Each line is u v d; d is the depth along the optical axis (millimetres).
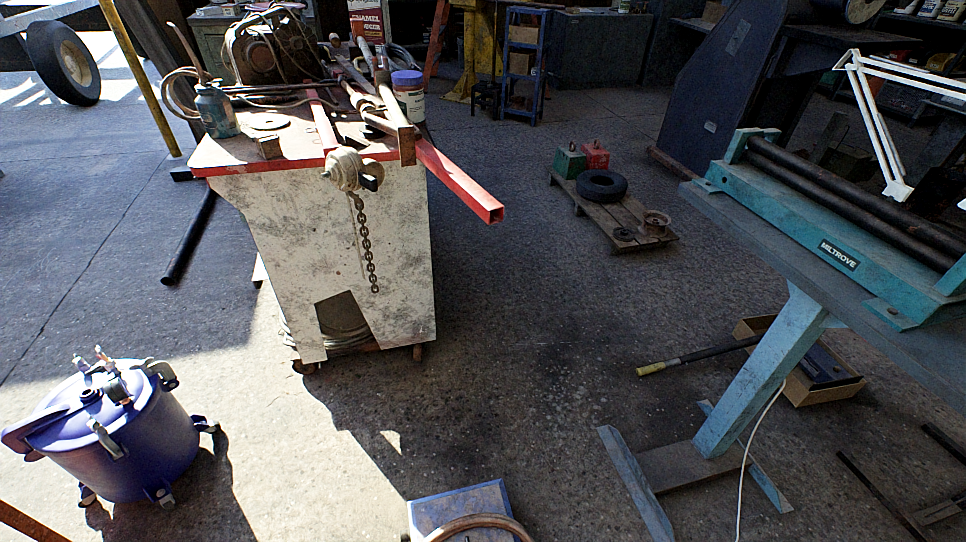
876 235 884
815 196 991
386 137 1223
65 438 1100
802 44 2383
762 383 1165
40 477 1393
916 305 787
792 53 2444
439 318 2011
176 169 2968
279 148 1092
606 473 1456
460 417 1607
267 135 1083
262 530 1290
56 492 1358
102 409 1156
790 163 1038
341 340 1655
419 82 1214
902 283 803
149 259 2297
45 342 1832
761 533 1322
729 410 1300
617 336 1953
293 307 1445
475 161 3381
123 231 2494
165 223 2572
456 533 1177
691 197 1203
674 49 4987
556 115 4281
